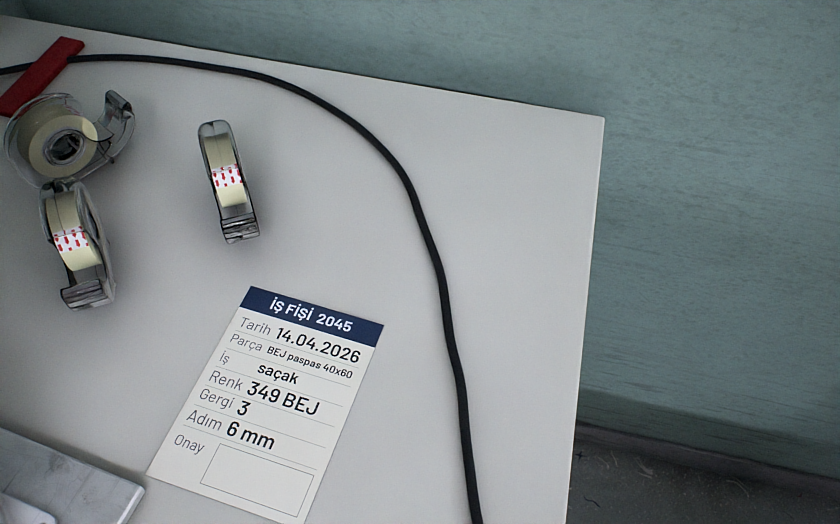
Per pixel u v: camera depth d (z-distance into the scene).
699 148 0.683
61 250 0.465
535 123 0.620
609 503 1.210
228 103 0.627
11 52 0.663
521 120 0.622
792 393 0.996
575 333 0.493
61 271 0.515
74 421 0.446
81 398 0.455
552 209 0.561
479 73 0.672
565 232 0.547
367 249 0.533
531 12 0.607
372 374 0.470
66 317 0.491
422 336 0.488
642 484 1.231
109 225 0.541
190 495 0.420
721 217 0.751
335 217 0.551
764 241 0.765
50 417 0.447
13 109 0.606
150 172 0.575
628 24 0.595
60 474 0.416
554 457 0.439
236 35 0.704
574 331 0.494
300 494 0.421
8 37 0.676
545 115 0.626
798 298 0.828
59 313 0.493
